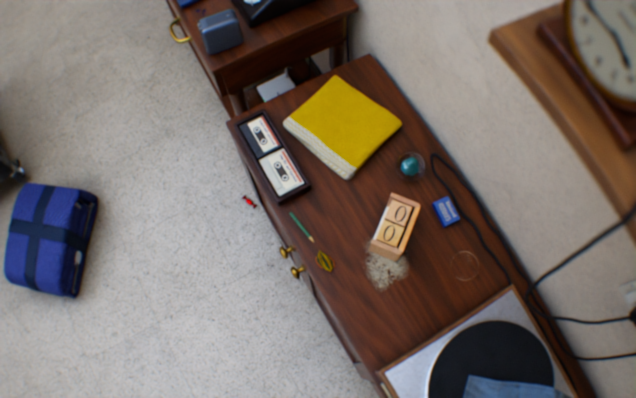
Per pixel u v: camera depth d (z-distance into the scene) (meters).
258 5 1.037
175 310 1.600
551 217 0.830
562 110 0.409
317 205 1.061
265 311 1.596
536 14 0.451
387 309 0.982
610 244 0.686
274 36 1.063
